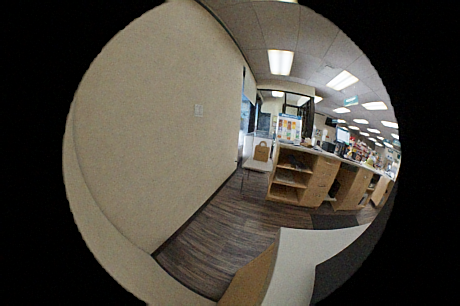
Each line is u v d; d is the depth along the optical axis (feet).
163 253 1.518
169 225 2.061
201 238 2.487
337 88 3.737
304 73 4.662
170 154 2.019
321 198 3.067
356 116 5.329
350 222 1.531
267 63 5.109
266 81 8.202
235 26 1.648
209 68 2.284
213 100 3.052
